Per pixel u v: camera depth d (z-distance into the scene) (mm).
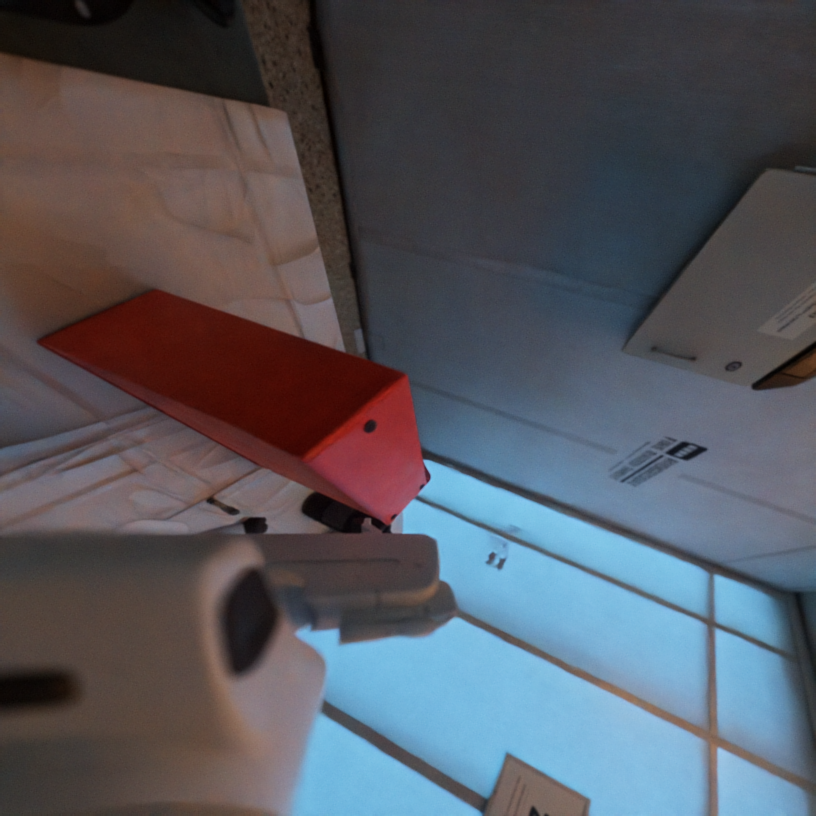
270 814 59
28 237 167
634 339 679
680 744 991
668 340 651
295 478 341
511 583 1314
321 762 855
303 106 636
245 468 403
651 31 446
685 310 595
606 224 642
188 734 54
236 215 233
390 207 793
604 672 1113
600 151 563
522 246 740
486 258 796
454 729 944
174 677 52
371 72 604
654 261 659
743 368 635
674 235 613
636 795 892
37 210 164
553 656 1127
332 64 616
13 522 238
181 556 53
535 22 481
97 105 159
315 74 620
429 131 640
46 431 221
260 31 529
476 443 1530
